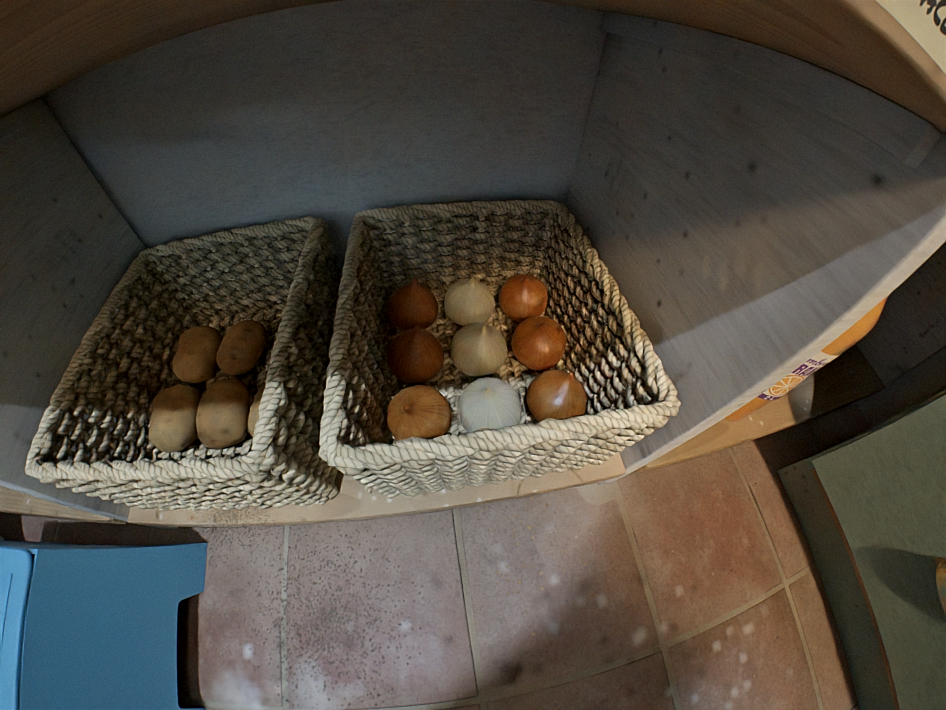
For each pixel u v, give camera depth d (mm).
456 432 370
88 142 240
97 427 252
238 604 331
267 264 403
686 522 417
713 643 317
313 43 248
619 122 289
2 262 164
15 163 161
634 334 278
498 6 247
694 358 245
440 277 484
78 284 259
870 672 221
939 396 196
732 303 200
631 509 431
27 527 317
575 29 270
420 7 240
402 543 398
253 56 242
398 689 295
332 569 372
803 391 441
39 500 276
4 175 152
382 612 347
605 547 401
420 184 410
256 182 358
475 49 282
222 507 300
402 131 347
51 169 205
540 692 297
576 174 405
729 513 422
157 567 280
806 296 144
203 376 373
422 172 396
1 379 165
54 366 226
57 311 232
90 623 177
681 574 375
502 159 397
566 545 403
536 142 382
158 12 58
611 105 294
